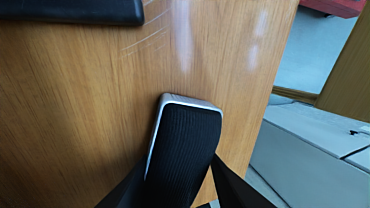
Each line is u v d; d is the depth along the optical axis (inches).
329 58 52.58
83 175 4.36
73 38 2.93
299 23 40.12
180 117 2.94
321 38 46.26
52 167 3.90
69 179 4.24
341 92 7.75
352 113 7.34
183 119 2.93
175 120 2.93
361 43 6.97
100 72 3.37
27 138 3.38
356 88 7.18
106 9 2.49
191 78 4.34
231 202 2.70
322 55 50.25
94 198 4.90
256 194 2.45
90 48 3.10
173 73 4.05
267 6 4.27
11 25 2.54
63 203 4.52
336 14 36.91
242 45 4.52
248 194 2.46
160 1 3.22
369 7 6.69
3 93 2.88
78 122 3.66
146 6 3.16
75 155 4.00
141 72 3.72
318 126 30.51
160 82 4.02
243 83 5.22
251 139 7.00
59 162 3.91
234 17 4.03
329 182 21.71
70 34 2.89
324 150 22.15
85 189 4.60
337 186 20.75
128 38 3.29
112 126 4.04
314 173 23.75
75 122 3.63
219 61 4.45
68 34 2.87
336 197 20.97
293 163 27.40
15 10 2.13
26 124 3.25
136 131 4.40
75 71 3.18
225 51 4.38
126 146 4.50
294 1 4.55
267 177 34.42
